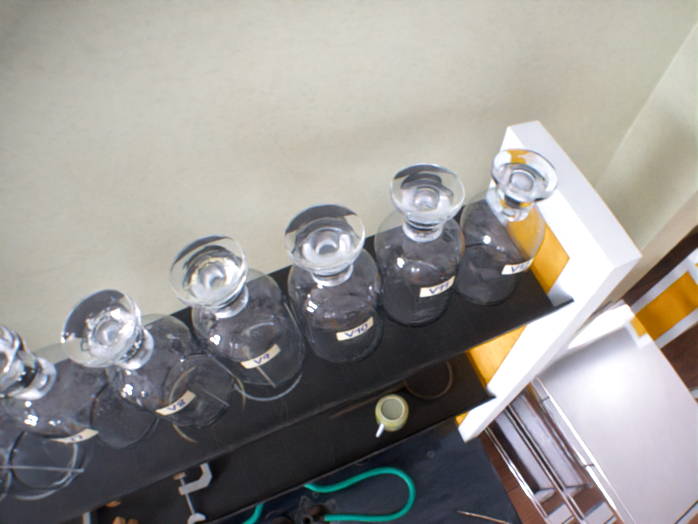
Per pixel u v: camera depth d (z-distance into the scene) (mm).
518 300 419
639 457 953
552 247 397
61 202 476
